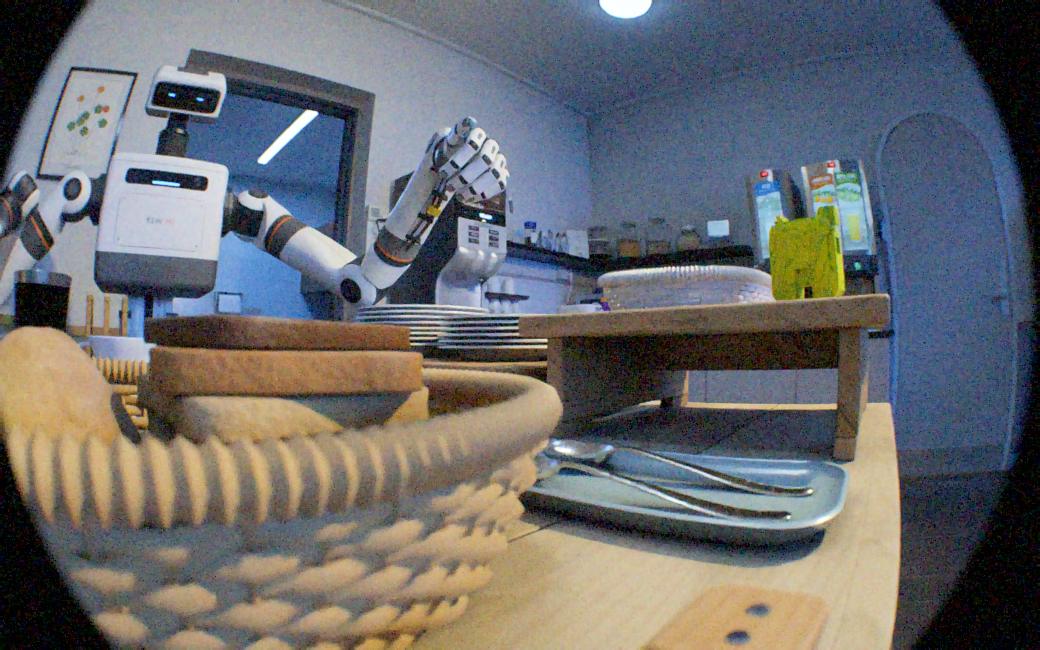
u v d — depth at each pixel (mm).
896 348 2089
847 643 75
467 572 115
